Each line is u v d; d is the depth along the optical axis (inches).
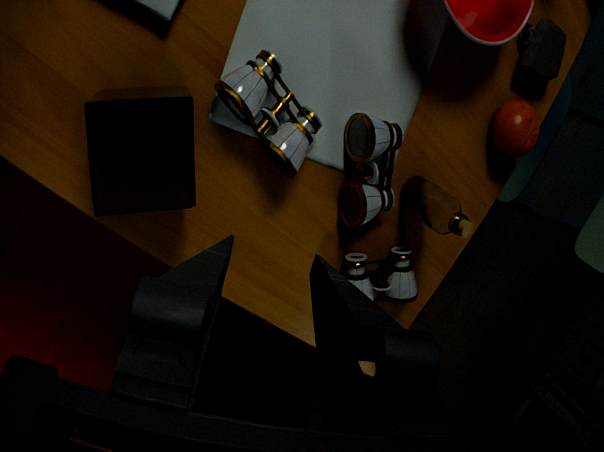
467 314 68.46
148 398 3.41
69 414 3.07
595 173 69.11
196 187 15.07
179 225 15.37
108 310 26.95
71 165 13.22
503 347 76.79
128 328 3.89
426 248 19.87
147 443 3.26
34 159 12.65
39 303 25.04
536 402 82.11
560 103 34.39
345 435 3.89
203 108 14.13
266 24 13.75
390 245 19.03
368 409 4.57
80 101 12.59
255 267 17.10
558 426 75.80
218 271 5.46
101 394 3.42
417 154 17.74
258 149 15.34
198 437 3.29
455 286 64.71
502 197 35.71
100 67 12.44
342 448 3.61
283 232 16.94
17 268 23.69
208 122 14.37
